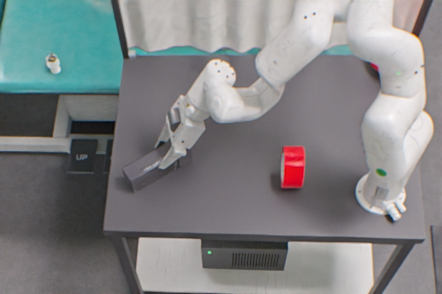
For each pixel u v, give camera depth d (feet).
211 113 4.673
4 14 7.493
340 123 5.734
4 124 9.126
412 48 3.853
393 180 4.549
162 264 7.304
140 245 7.415
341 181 5.515
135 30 6.020
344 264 7.131
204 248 6.725
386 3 3.898
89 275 8.142
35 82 7.063
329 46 6.026
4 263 8.300
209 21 5.774
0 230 8.487
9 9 7.491
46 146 8.569
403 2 5.473
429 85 8.812
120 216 5.556
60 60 7.142
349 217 5.382
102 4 7.393
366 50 3.830
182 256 7.322
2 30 7.385
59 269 8.206
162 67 6.124
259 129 5.777
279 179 5.570
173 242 7.397
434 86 8.800
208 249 6.742
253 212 5.470
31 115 9.148
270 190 5.536
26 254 8.324
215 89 4.634
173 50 7.066
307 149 5.661
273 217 5.437
